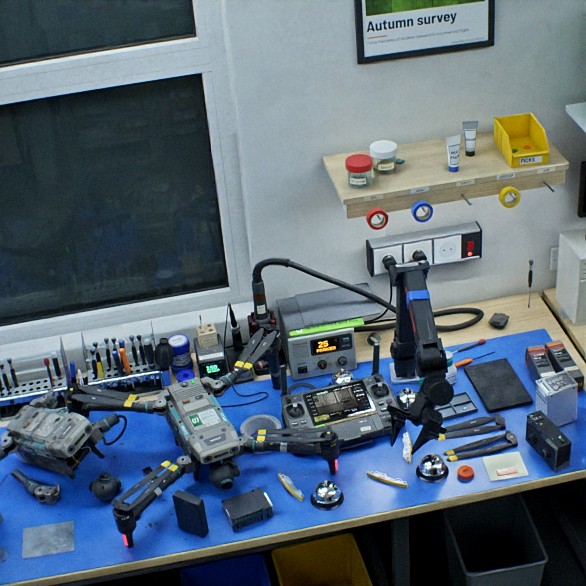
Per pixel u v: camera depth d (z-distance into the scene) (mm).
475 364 3131
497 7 2887
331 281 3115
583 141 3173
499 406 2974
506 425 2926
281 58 2843
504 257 3342
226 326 3011
